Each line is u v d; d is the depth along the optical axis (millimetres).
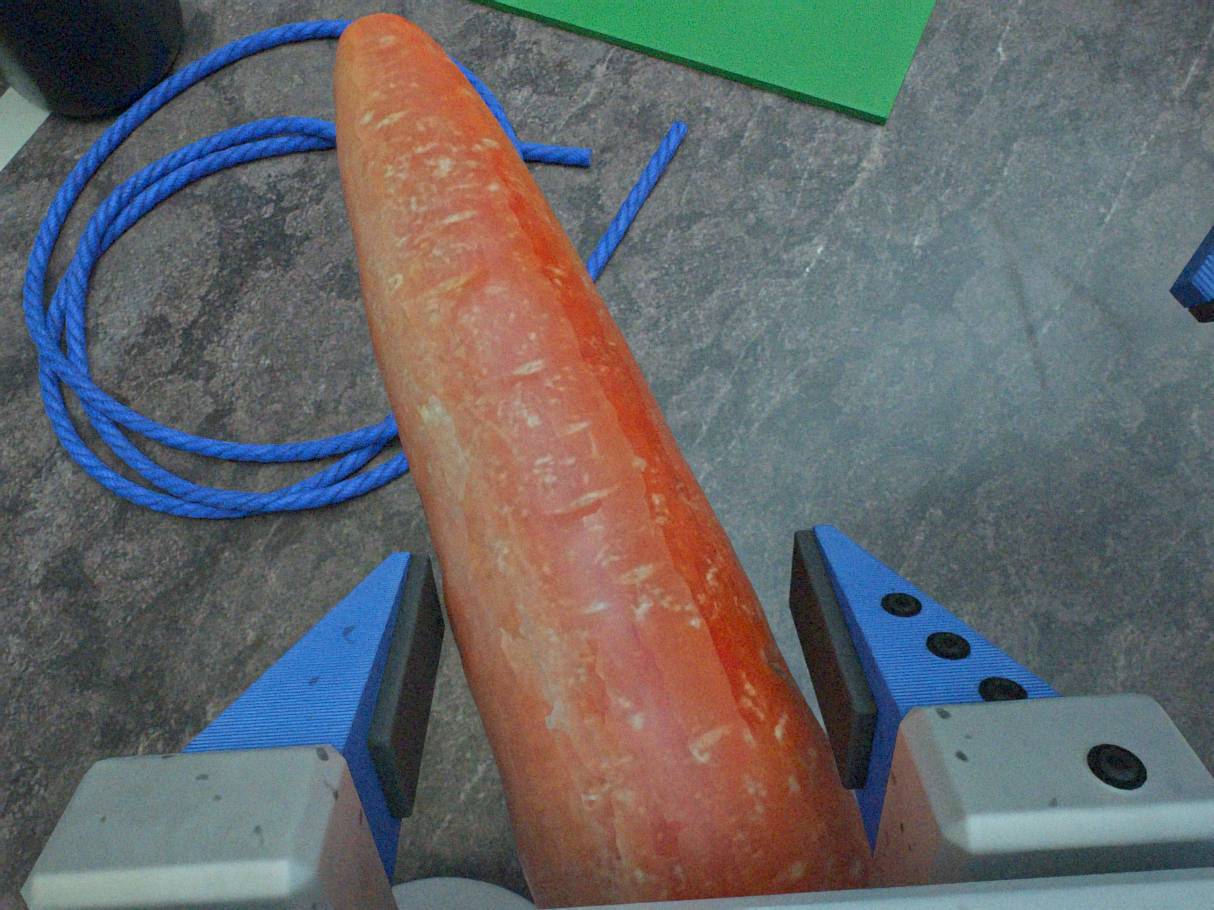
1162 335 274
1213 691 246
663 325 291
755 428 278
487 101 309
